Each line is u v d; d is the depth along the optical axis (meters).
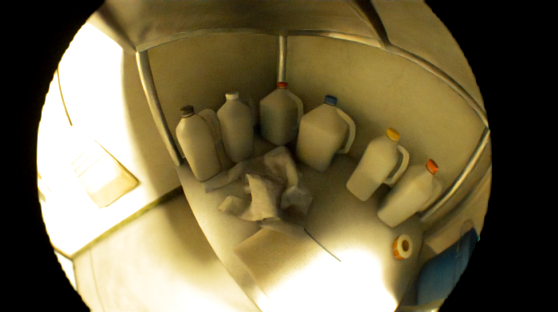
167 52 0.307
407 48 0.117
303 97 0.659
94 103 0.195
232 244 0.317
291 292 0.215
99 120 0.241
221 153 0.573
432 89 0.167
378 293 0.168
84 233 0.243
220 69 0.486
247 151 0.581
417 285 0.135
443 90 0.126
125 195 0.451
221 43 0.410
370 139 0.475
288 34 0.390
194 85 0.460
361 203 0.390
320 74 0.515
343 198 0.411
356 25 0.148
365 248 0.280
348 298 0.187
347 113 0.513
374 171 0.512
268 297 0.209
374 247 0.275
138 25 0.076
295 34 0.371
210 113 0.584
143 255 0.412
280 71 0.583
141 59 0.215
